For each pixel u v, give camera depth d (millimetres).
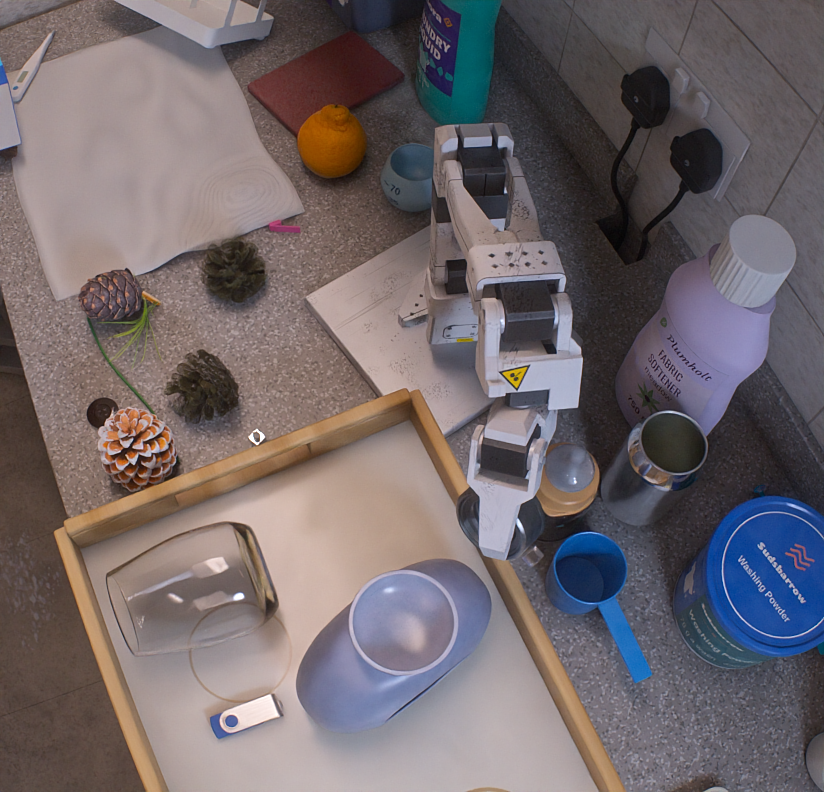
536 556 607
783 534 660
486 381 541
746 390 808
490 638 703
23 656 1591
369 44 1037
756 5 607
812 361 714
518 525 590
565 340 535
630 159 872
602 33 824
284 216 916
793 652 616
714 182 742
